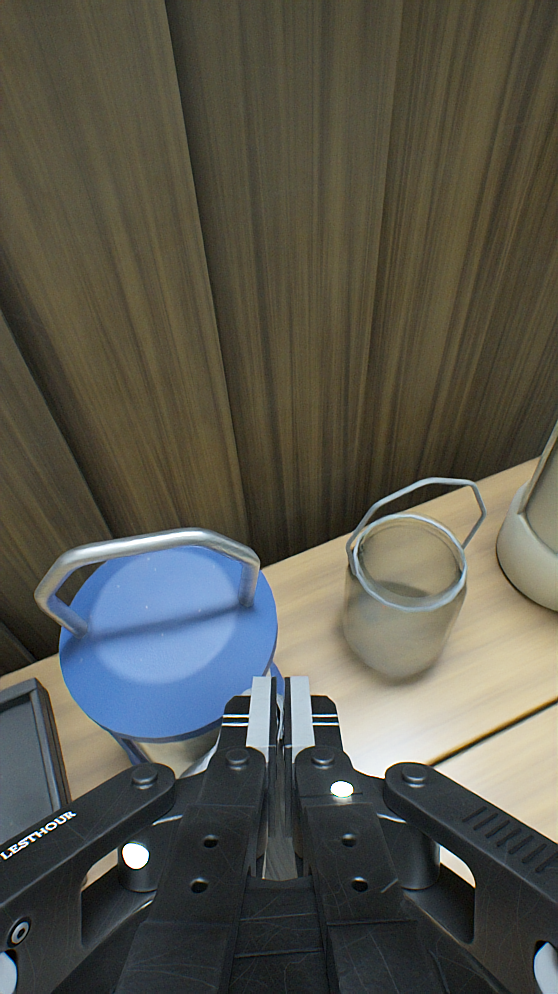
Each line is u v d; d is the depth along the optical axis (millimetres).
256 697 163
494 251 404
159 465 424
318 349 402
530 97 333
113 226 292
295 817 133
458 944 94
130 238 298
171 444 412
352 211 336
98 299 317
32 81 242
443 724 405
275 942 92
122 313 327
